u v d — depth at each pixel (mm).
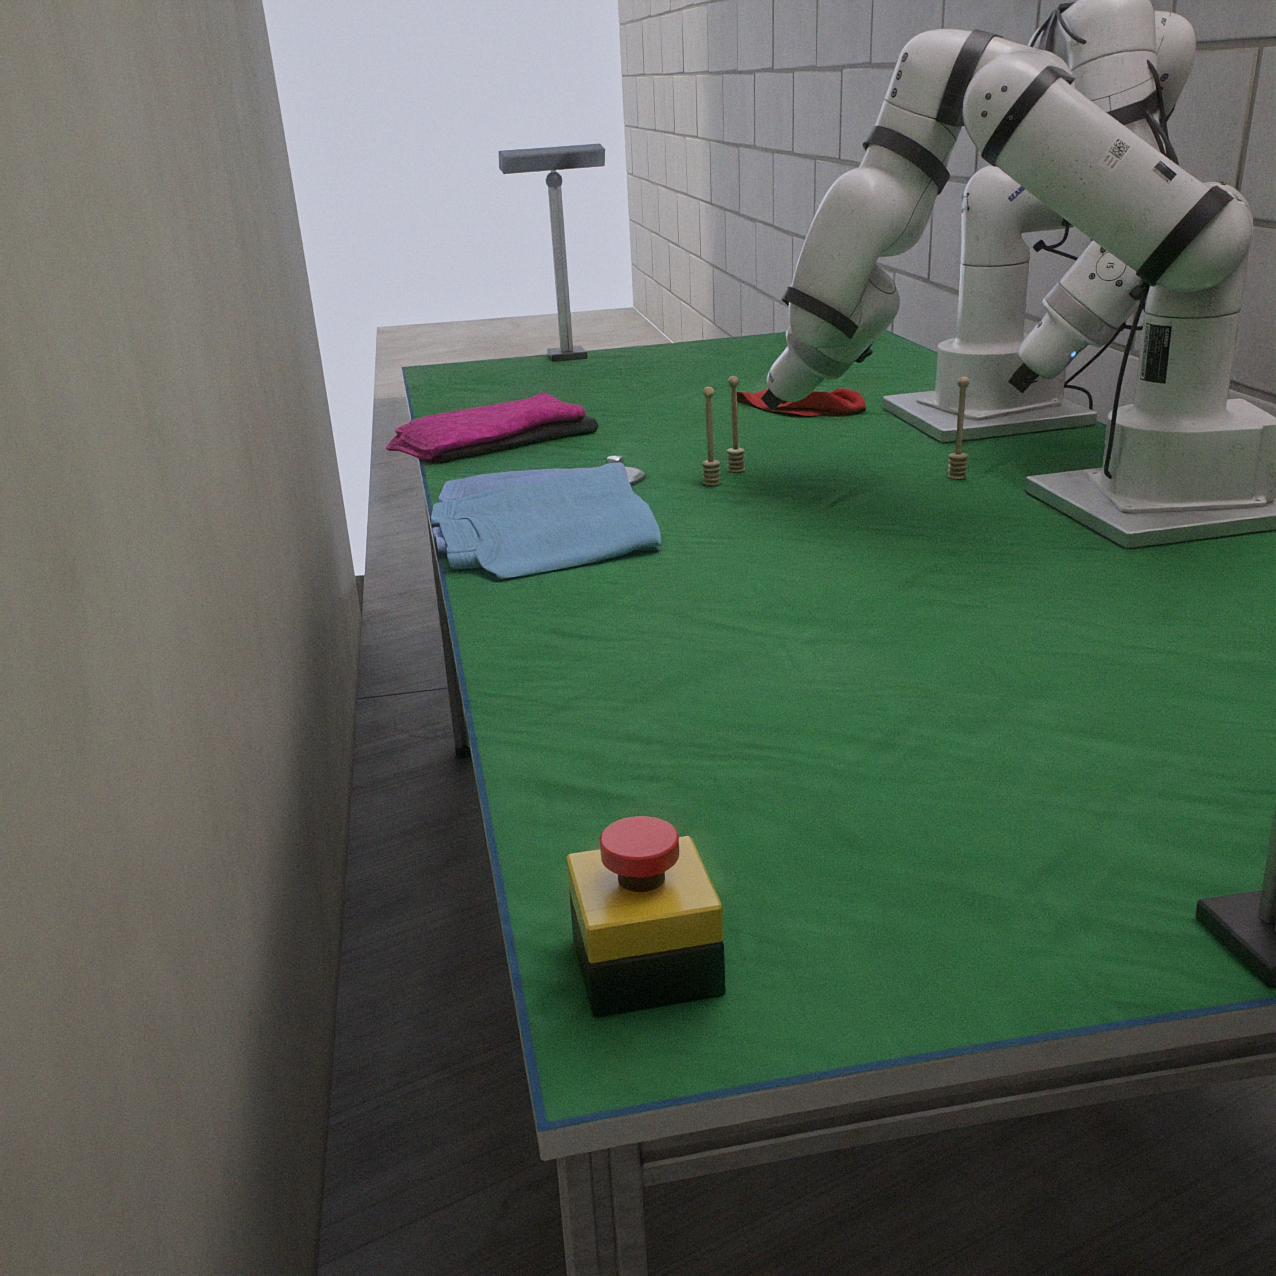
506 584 1217
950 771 852
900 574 1184
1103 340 1336
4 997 603
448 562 1282
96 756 784
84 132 962
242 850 1221
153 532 1006
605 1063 618
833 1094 606
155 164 1220
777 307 4308
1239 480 1236
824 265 1278
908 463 1509
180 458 1148
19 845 641
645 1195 1479
